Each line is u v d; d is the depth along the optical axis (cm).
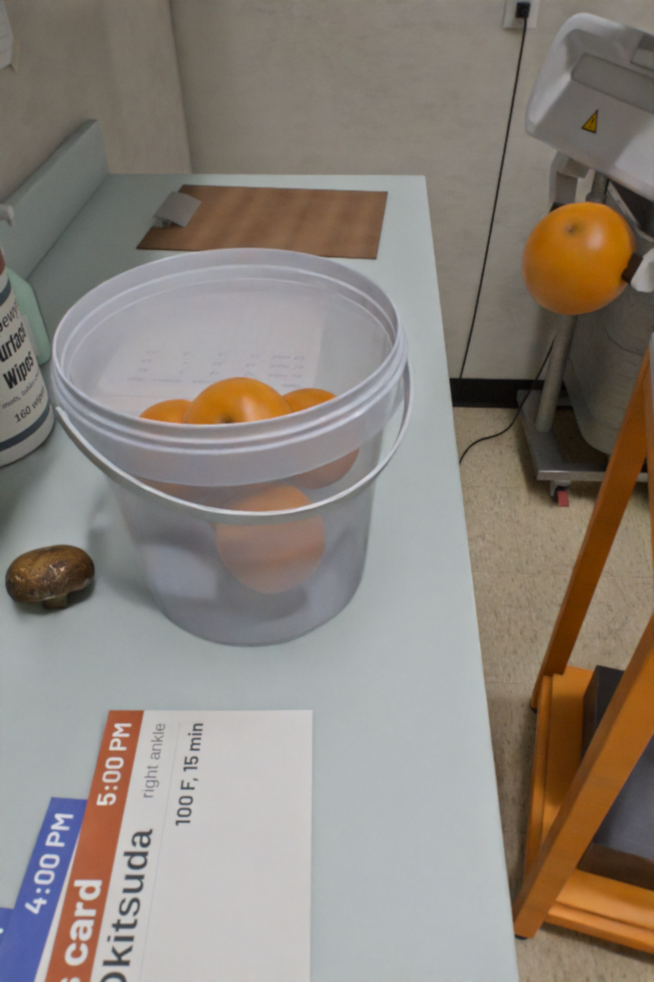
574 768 121.0
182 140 168.7
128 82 130.6
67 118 105.2
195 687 46.6
